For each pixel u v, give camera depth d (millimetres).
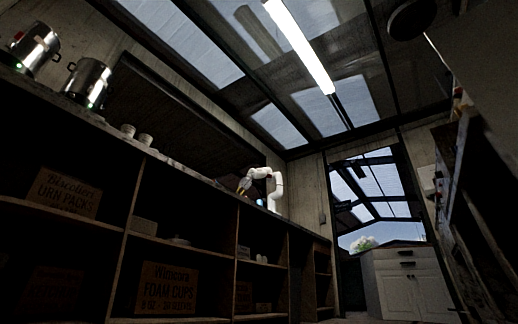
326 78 2310
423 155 2627
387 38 2006
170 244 1161
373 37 1999
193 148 3142
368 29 1953
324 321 2238
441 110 2675
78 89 1185
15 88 782
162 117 2619
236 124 3073
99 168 1333
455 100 1699
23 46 1018
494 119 486
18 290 887
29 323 743
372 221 17399
